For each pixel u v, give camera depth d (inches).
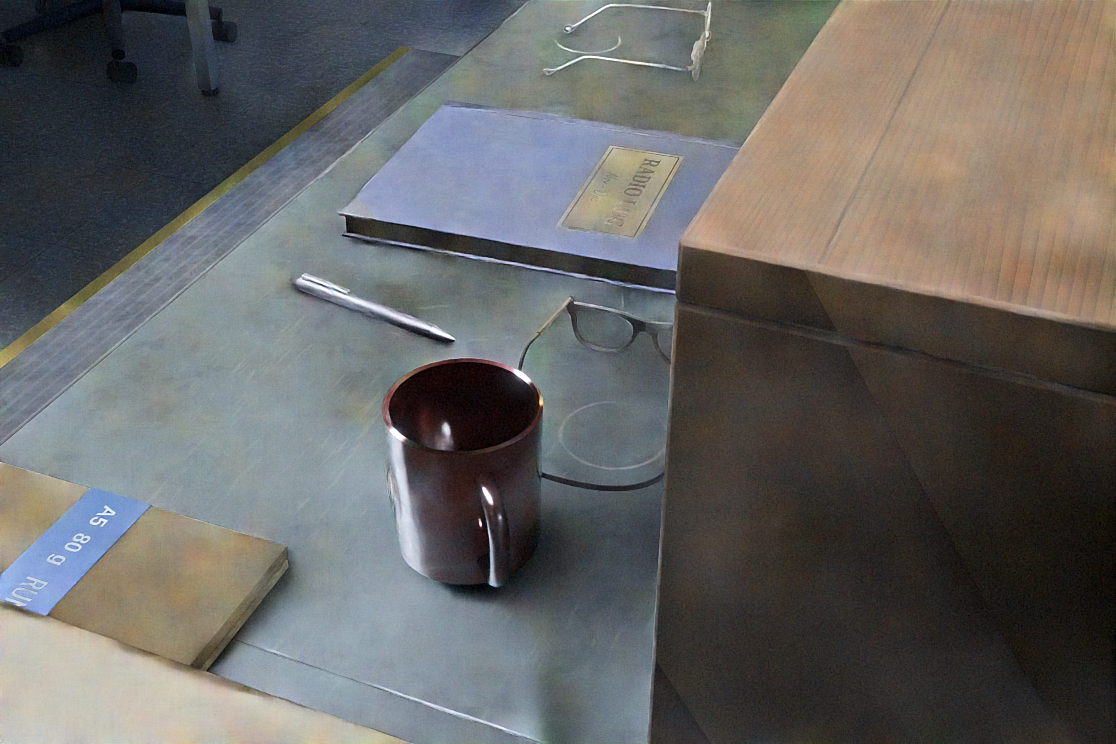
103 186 105.74
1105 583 15.79
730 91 48.33
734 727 19.67
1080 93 18.72
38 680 15.83
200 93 119.85
